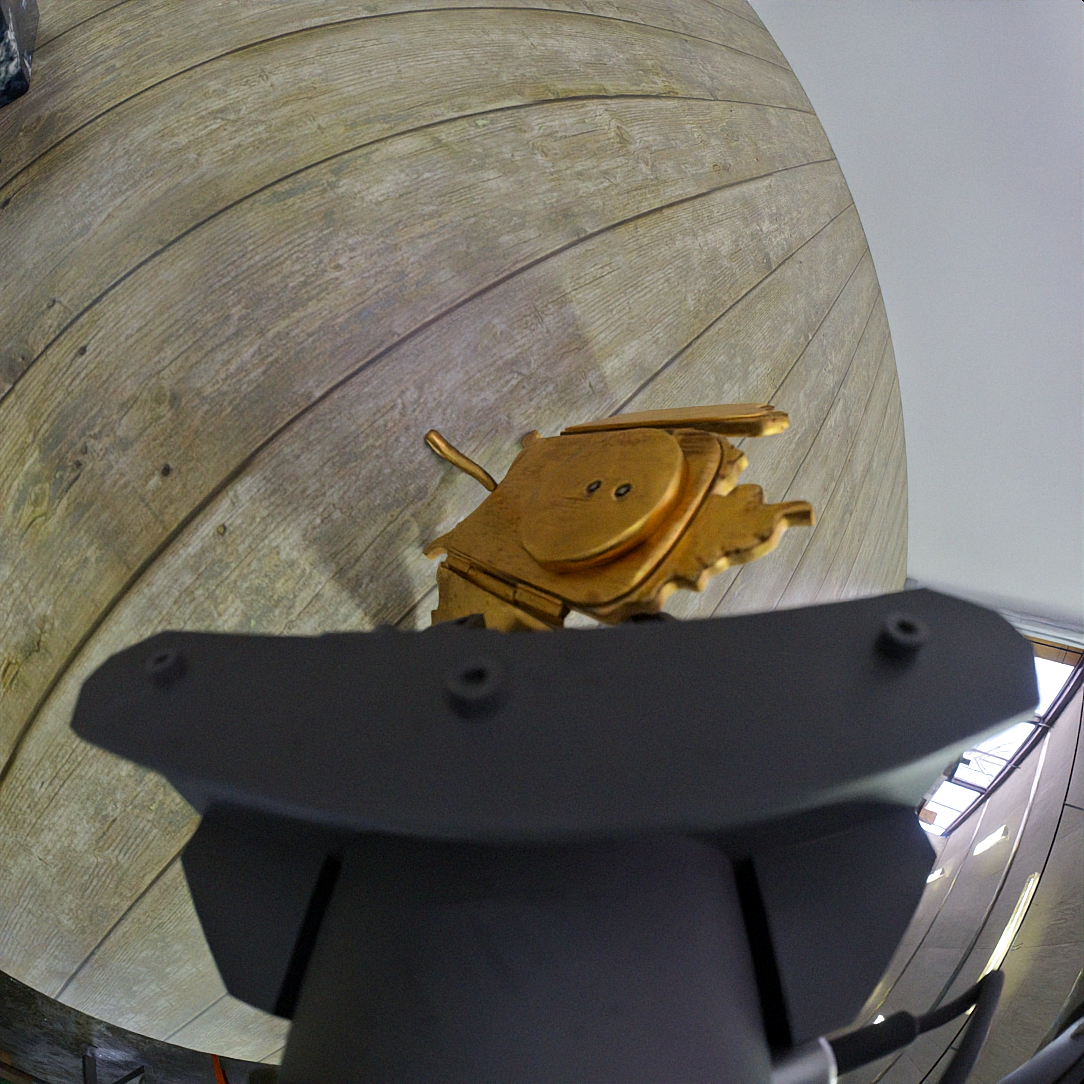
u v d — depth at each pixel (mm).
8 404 66
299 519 138
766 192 288
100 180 65
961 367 518
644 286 214
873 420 520
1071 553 472
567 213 179
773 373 308
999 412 498
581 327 194
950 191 327
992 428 528
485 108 142
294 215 114
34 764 76
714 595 293
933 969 2442
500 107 146
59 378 78
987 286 384
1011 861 2345
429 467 164
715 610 298
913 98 253
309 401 134
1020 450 496
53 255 63
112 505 98
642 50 185
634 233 205
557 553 100
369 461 150
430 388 159
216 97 78
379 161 125
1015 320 375
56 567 86
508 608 110
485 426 175
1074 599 497
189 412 110
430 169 138
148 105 62
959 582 788
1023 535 571
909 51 191
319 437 138
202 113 78
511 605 111
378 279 138
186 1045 90
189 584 118
